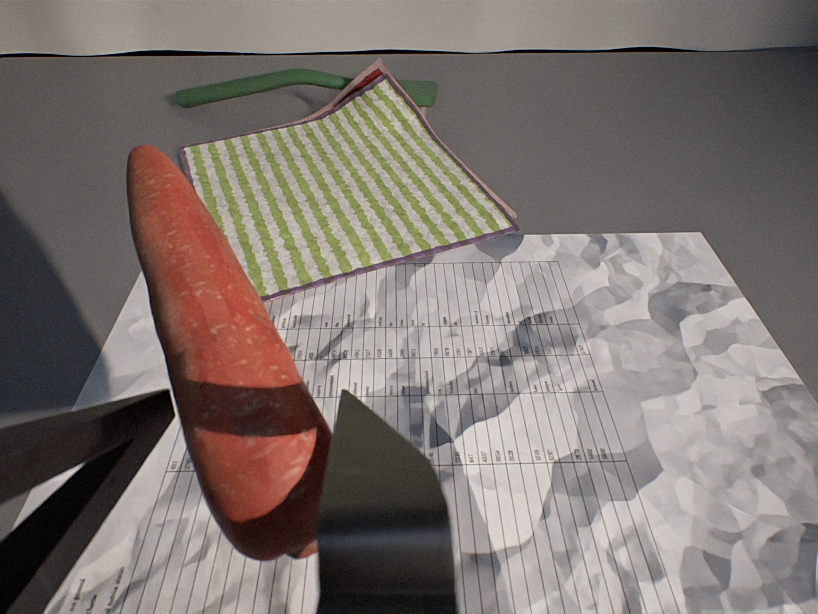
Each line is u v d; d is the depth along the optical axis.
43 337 0.300
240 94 0.483
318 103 0.515
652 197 0.400
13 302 0.320
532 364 0.286
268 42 0.596
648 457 0.247
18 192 0.404
